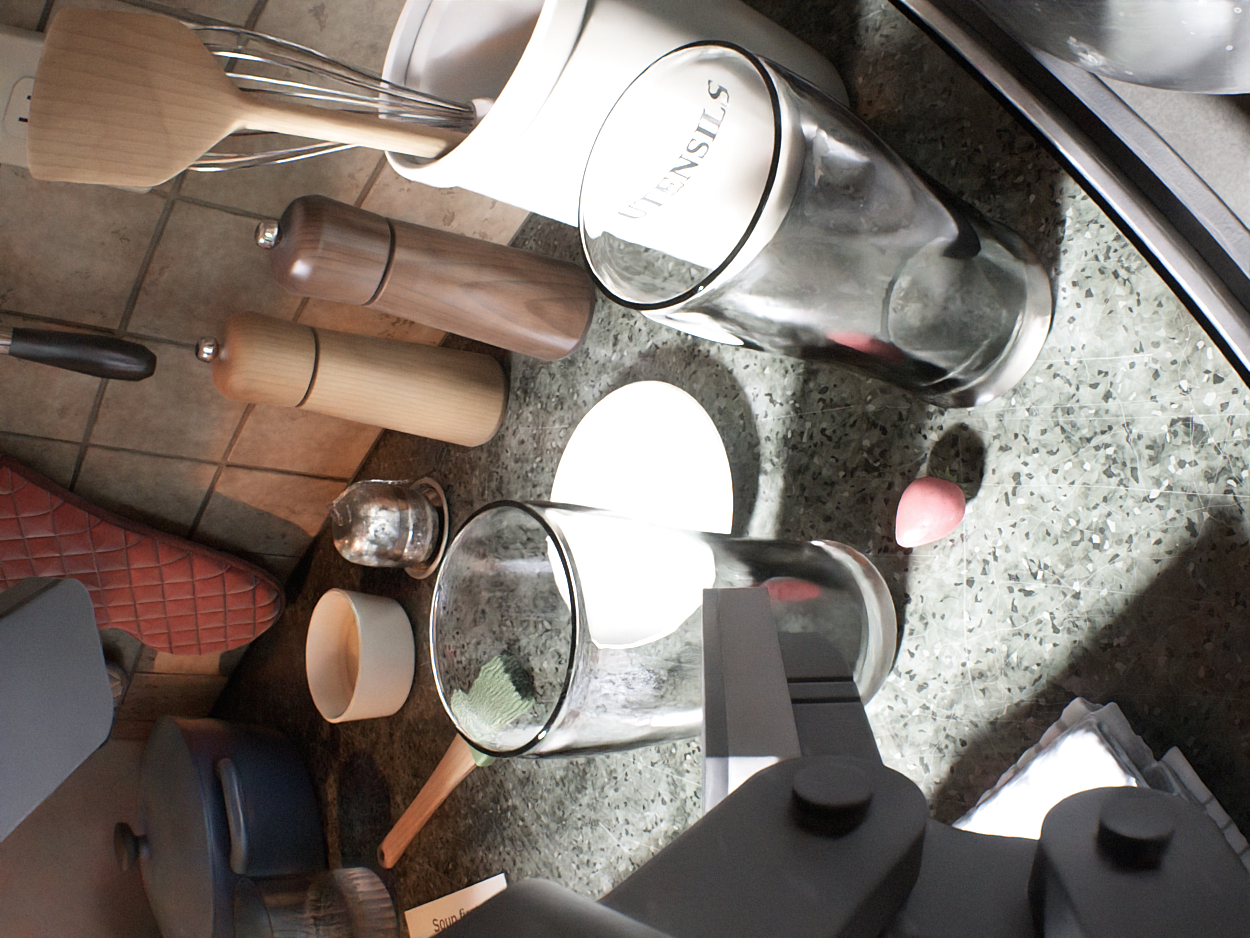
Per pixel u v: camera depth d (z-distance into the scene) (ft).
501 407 1.820
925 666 1.105
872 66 1.261
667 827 1.387
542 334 1.624
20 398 1.686
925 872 0.183
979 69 1.098
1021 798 0.789
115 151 0.846
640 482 1.496
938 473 1.126
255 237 1.346
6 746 0.284
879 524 1.182
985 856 0.185
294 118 0.958
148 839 2.180
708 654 0.266
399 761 2.000
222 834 2.046
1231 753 0.805
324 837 2.257
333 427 2.125
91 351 1.528
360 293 1.425
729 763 0.211
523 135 1.024
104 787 2.757
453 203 1.751
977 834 0.194
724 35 1.102
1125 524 0.938
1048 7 0.737
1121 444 0.951
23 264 1.463
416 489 2.033
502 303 1.551
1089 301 0.994
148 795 2.218
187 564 2.085
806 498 1.274
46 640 0.317
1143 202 0.942
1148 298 0.939
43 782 0.304
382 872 2.018
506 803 1.694
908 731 1.109
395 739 2.022
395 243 1.426
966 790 1.037
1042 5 0.741
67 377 1.701
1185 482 0.889
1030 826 0.775
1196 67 0.710
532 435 1.762
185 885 2.028
